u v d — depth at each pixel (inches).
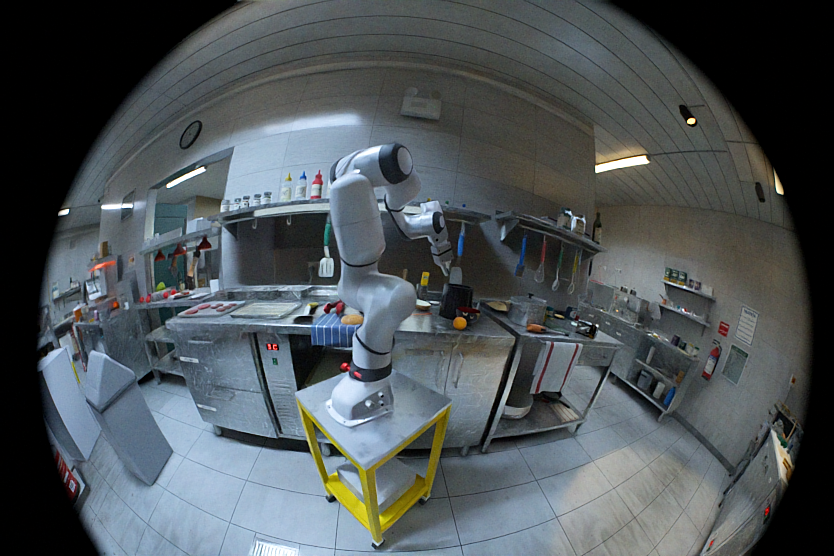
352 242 16.56
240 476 33.48
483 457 52.74
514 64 23.94
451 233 52.97
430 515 36.58
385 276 19.60
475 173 46.72
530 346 70.10
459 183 47.61
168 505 15.94
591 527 29.44
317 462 30.03
